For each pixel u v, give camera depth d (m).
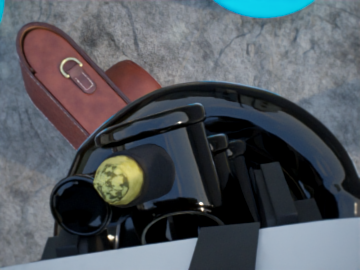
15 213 0.631
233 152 0.241
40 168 0.622
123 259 0.162
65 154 0.616
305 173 0.266
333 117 0.574
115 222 0.219
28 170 0.624
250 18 0.577
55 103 0.532
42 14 0.607
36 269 0.165
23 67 0.536
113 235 0.284
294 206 0.205
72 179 0.204
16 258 0.635
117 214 0.214
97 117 0.527
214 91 0.273
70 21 0.603
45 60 0.533
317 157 0.265
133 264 0.159
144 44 0.594
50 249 0.224
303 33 0.571
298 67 0.574
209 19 0.583
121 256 0.164
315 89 0.574
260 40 0.577
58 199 0.207
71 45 0.539
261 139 0.267
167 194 0.201
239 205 0.229
